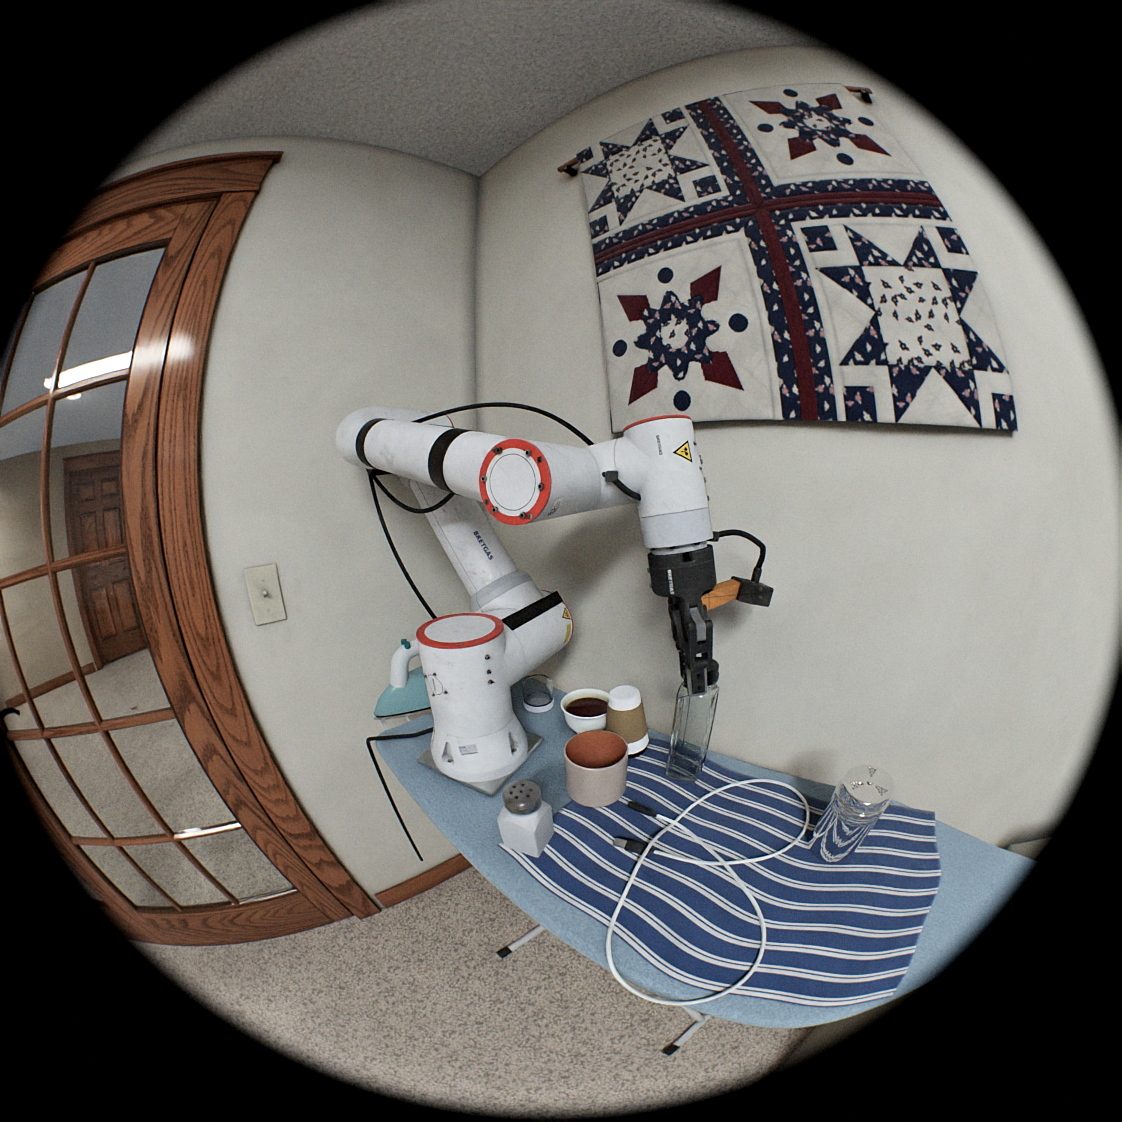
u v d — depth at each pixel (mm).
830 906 146
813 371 336
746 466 443
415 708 630
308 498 604
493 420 813
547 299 634
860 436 322
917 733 274
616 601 644
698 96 238
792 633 425
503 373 763
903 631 305
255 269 411
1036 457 122
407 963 472
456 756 430
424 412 636
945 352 194
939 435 240
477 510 607
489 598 547
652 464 360
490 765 432
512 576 567
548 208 574
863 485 331
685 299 429
